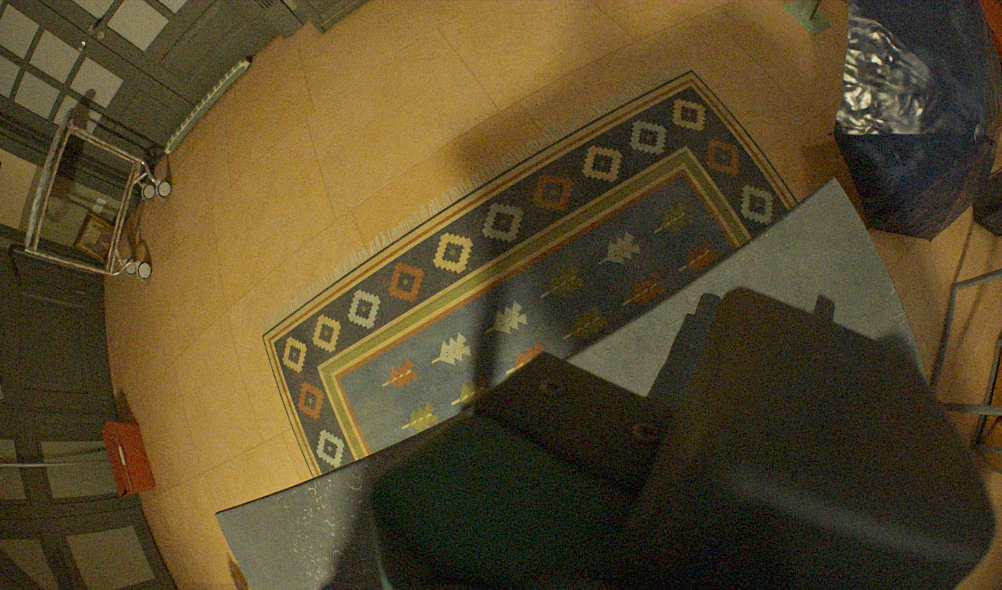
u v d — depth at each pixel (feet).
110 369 5.572
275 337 4.232
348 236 4.246
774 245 0.869
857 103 2.081
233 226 4.874
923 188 1.962
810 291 0.817
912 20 1.249
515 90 4.113
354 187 4.372
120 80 4.086
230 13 4.753
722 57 3.596
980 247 2.092
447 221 3.948
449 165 4.103
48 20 1.752
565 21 4.181
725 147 3.393
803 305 0.816
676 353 0.291
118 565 3.027
